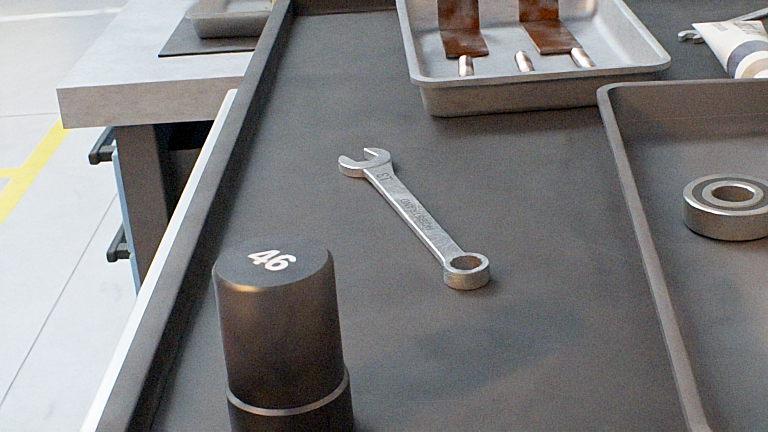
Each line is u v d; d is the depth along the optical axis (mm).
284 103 774
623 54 800
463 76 710
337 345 423
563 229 580
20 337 2487
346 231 595
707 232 552
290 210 622
